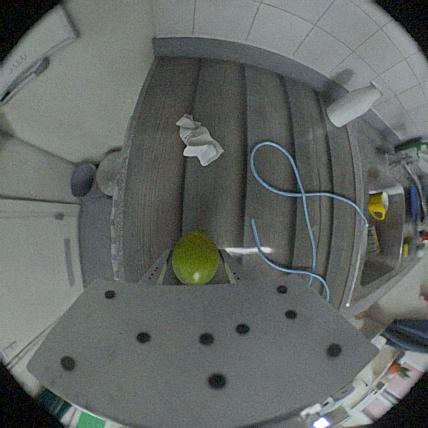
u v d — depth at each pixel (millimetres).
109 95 307
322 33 103
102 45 132
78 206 951
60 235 745
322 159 246
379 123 263
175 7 91
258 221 226
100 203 1007
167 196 207
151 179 204
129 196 200
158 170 206
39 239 532
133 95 333
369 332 802
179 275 163
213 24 136
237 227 221
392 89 124
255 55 201
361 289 271
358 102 167
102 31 96
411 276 553
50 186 626
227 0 81
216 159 217
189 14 111
